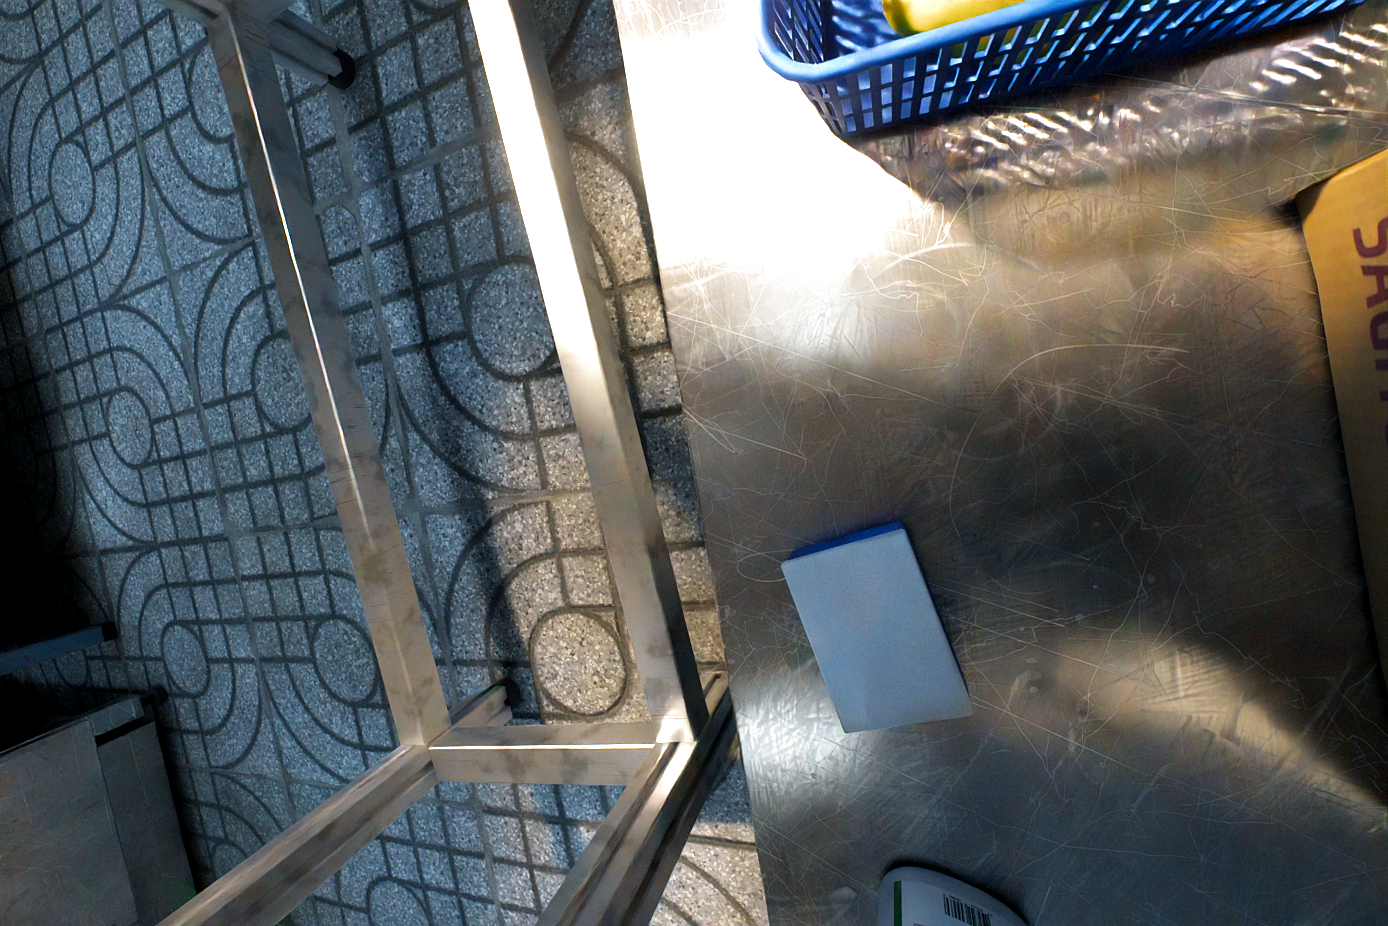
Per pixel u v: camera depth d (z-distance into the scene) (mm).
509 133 423
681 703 430
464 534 671
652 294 544
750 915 591
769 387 323
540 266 428
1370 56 219
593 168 550
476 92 589
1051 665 287
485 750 513
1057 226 263
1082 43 213
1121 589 271
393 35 619
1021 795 300
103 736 1072
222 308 784
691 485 554
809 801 346
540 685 657
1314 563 244
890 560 280
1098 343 263
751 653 348
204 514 861
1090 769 286
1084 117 254
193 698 938
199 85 745
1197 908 276
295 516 782
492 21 417
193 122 758
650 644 434
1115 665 276
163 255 818
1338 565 241
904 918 292
